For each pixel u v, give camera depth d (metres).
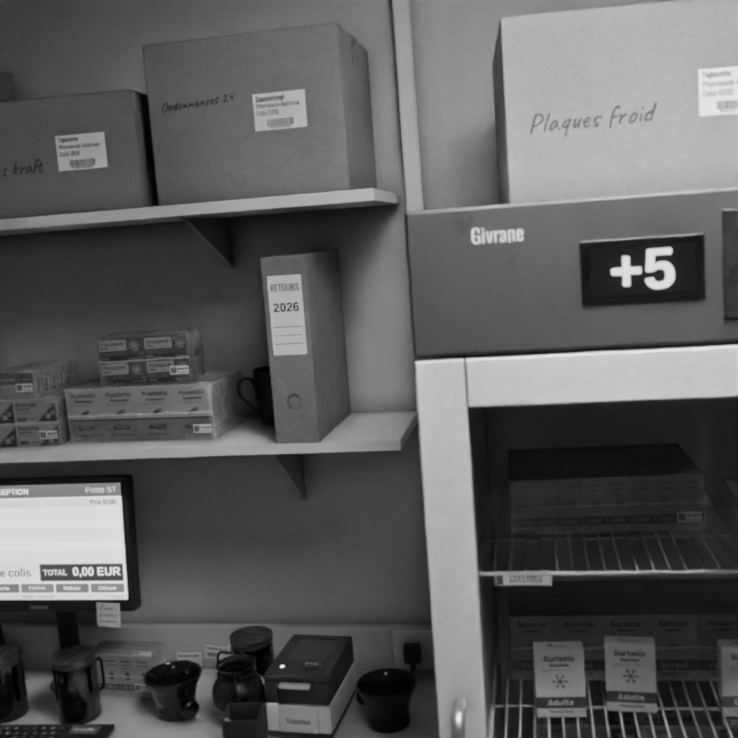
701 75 1.235
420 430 1.168
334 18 1.802
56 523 1.874
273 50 1.549
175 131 1.600
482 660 1.209
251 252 1.899
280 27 1.822
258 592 2.008
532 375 1.134
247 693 1.750
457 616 1.196
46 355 2.008
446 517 1.178
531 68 1.255
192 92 1.585
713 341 1.094
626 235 1.091
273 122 1.566
